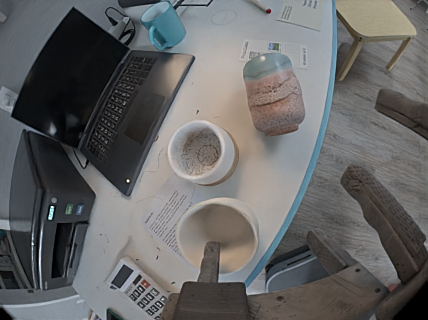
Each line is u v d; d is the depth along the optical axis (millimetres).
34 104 276
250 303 51
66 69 325
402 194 550
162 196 279
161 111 324
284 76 199
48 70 290
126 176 300
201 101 320
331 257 81
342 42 1122
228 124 287
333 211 775
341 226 710
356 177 66
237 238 204
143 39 468
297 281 510
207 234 211
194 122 235
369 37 574
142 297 195
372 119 852
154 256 239
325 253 91
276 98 194
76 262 259
